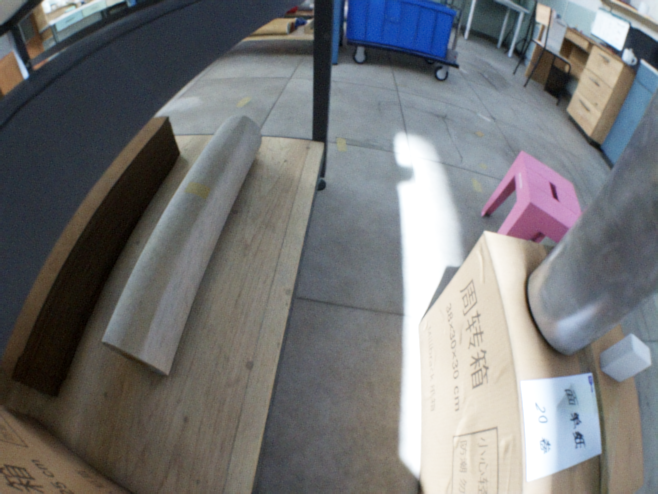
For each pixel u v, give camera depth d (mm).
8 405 289
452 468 306
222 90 1252
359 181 831
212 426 329
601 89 992
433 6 1054
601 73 943
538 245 319
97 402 329
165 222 383
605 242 143
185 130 1035
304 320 589
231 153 490
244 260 475
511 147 1032
